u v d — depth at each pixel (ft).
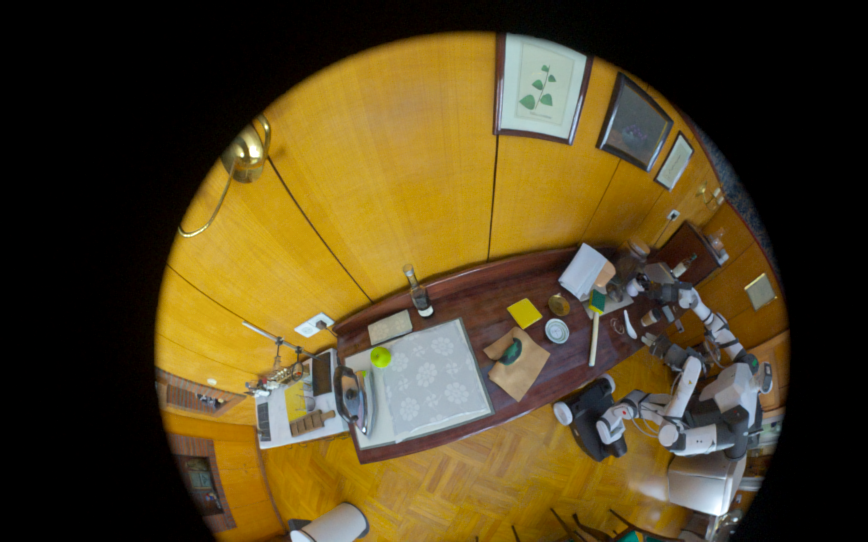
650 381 4.715
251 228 0.482
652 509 3.038
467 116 0.548
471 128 0.646
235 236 0.400
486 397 1.849
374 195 0.926
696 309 1.340
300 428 1.903
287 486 3.452
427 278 2.060
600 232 2.048
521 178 1.139
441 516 3.674
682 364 1.231
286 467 3.727
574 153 0.868
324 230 0.959
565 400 4.414
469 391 1.857
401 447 1.711
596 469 3.955
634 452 3.985
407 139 0.618
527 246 2.070
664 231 2.121
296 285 1.221
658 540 1.170
